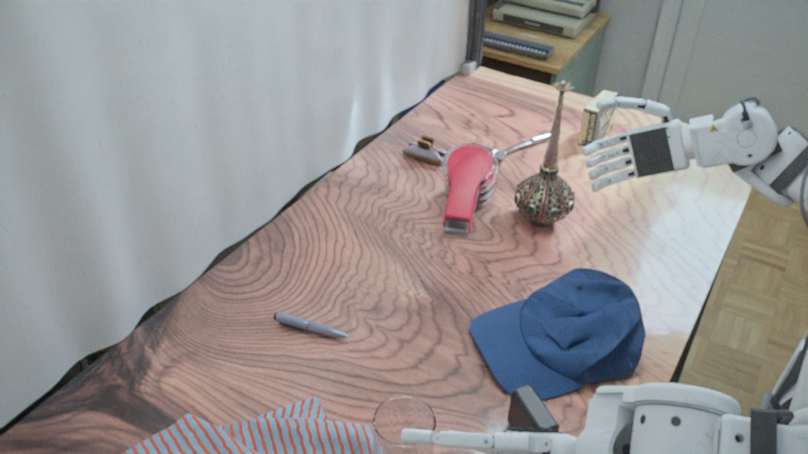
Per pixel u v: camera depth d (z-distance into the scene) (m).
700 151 1.134
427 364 1.107
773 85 2.848
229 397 1.050
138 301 1.155
